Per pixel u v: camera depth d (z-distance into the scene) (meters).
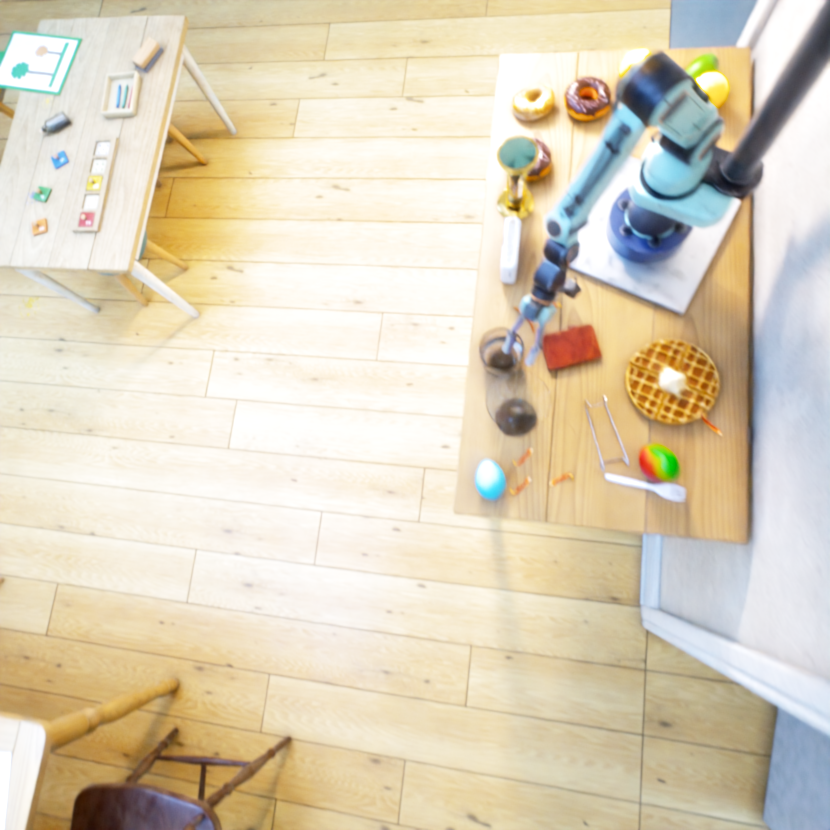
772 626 0.977
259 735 1.879
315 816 1.802
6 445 2.256
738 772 1.651
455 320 2.074
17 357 2.333
